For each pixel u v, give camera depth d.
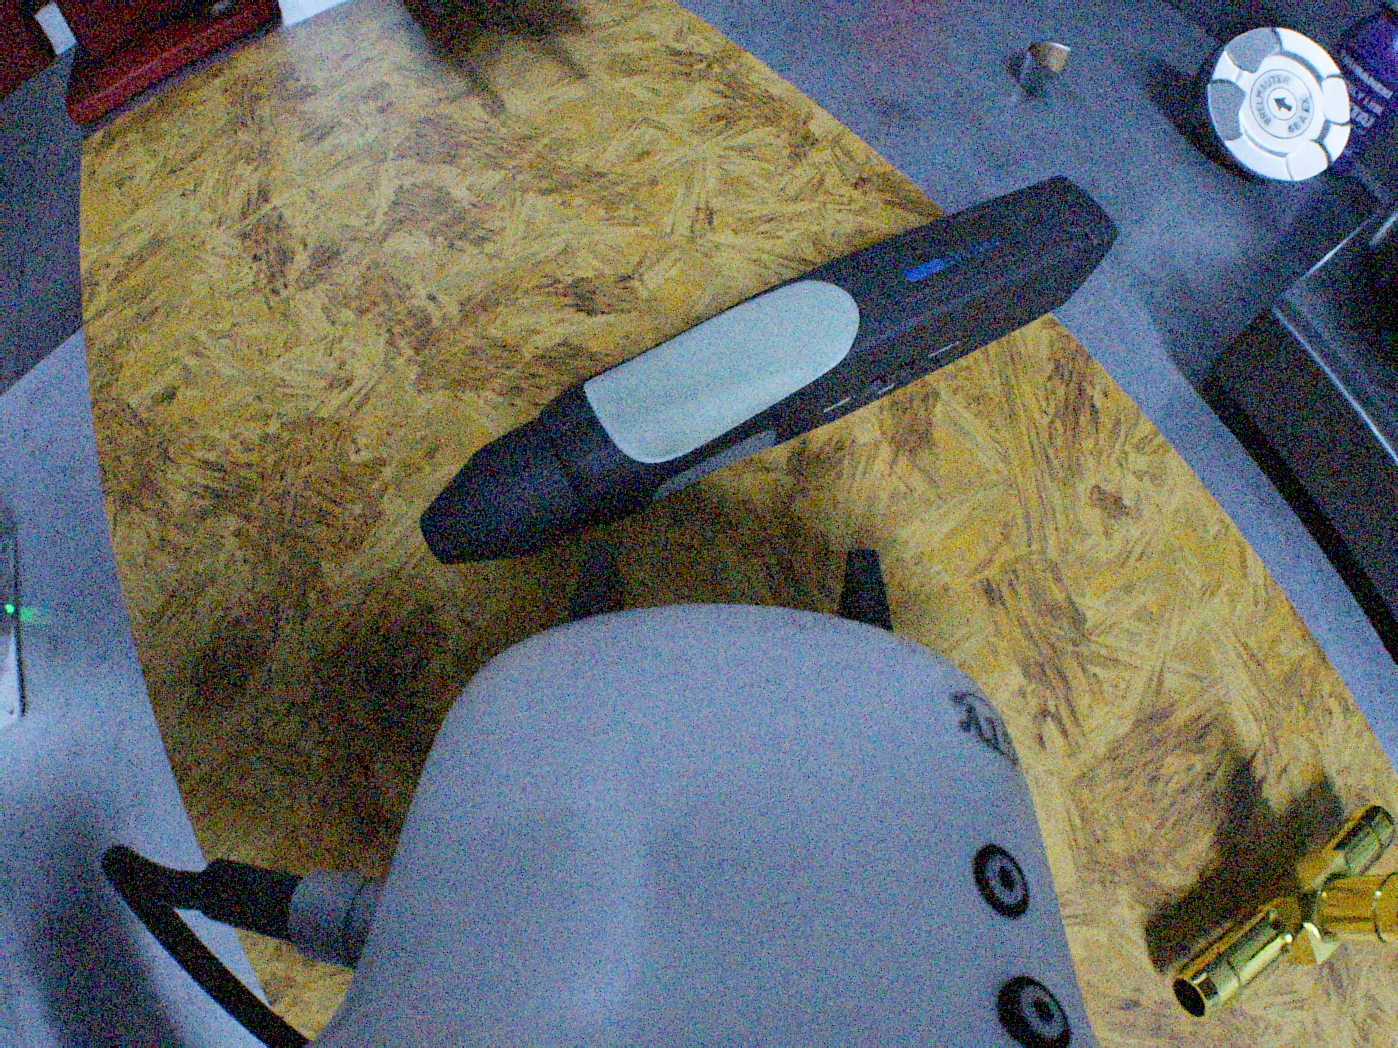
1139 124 0.242
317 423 0.176
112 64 0.249
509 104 0.230
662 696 0.064
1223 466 0.177
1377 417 0.133
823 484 0.171
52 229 1.460
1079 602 0.160
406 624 0.156
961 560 0.164
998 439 0.177
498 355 0.184
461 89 0.235
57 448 0.367
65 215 1.479
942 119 0.232
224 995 0.075
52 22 0.220
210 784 0.140
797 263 0.198
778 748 0.059
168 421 0.177
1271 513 0.172
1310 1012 0.118
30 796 0.283
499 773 0.062
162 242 0.207
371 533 0.164
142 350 0.188
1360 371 0.139
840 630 0.073
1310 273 0.152
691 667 0.067
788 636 0.071
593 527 0.166
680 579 0.161
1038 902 0.056
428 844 0.060
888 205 0.210
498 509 0.140
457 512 0.142
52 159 1.611
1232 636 0.157
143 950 0.260
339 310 0.191
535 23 0.254
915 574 0.162
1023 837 0.061
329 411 0.178
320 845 0.136
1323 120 0.195
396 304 0.192
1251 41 0.195
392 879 0.061
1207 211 0.222
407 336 0.187
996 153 0.226
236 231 0.207
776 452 0.174
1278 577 0.164
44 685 0.308
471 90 0.234
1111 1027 0.122
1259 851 0.135
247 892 0.067
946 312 0.153
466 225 0.204
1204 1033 0.119
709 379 0.145
